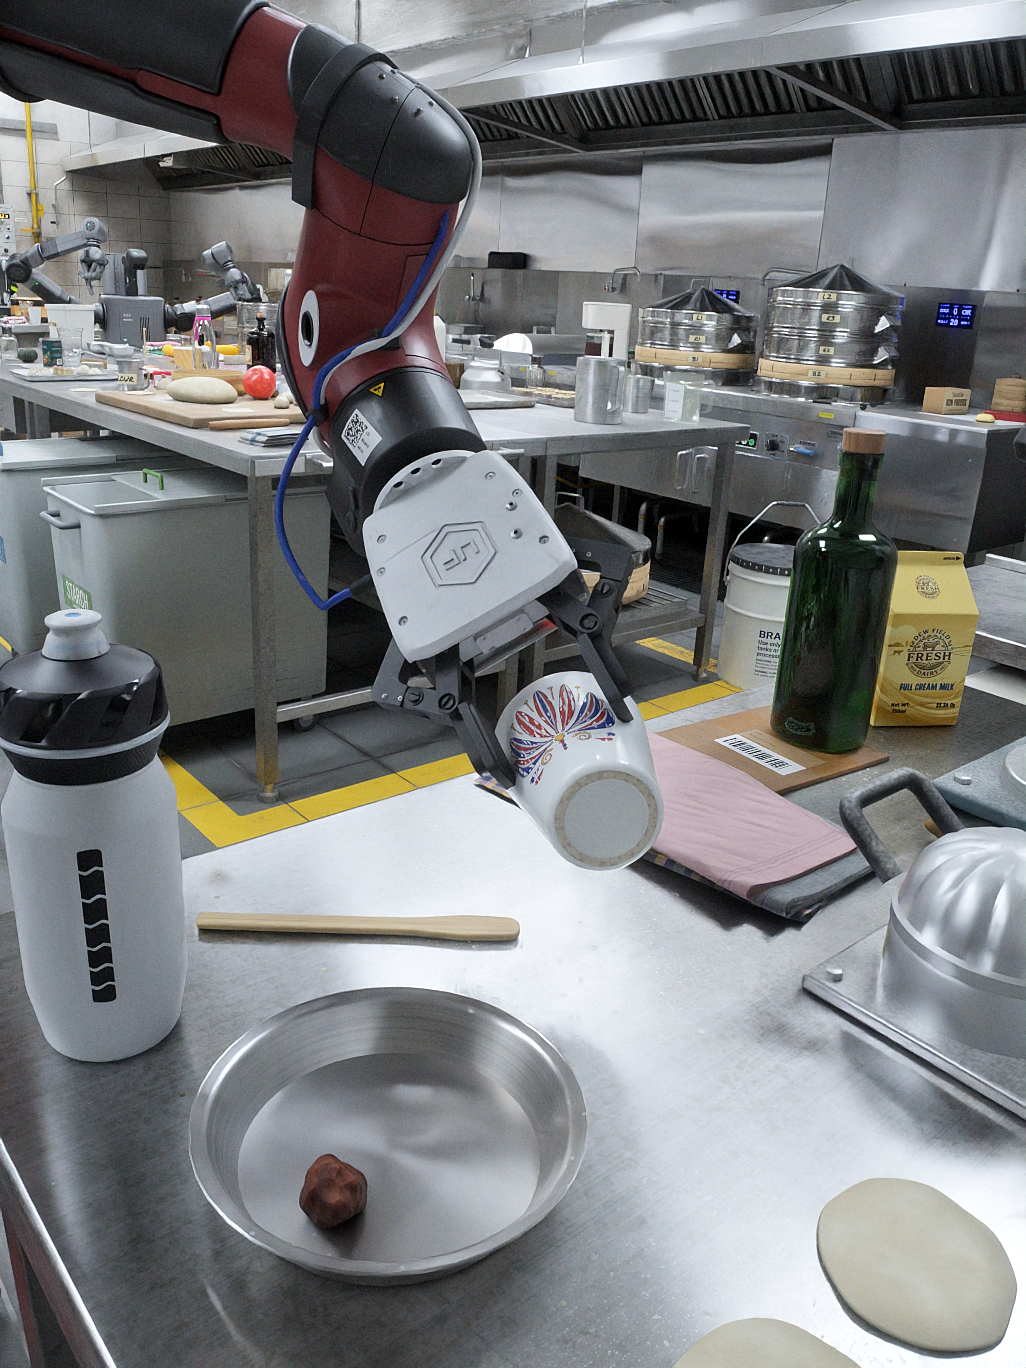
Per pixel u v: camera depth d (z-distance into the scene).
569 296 5.855
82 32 0.518
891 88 4.159
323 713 2.965
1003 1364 0.360
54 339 3.707
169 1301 0.369
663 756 0.796
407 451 0.583
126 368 3.021
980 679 1.181
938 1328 0.369
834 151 4.602
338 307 0.594
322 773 2.607
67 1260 0.382
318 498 2.604
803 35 3.547
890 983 0.547
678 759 0.790
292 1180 0.420
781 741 0.869
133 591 2.375
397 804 0.740
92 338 4.620
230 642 2.576
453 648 0.544
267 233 8.460
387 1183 0.422
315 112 0.526
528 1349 0.360
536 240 6.134
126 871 0.447
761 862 0.655
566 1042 0.514
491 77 4.839
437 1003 0.496
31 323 6.616
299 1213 0.405
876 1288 0.384
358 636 3.617
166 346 4.471
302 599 2.668
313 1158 0.432
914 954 0.526
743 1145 0.455
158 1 0.516
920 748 0.882
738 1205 0.424
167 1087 0.470
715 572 3.250
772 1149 0.454
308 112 0.527
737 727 0.892
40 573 2.858
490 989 0.550
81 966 0.454
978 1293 0.383
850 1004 0.539
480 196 6.433
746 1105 0.479
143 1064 0.483
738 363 4.529
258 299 5.273
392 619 0.547
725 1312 0.377
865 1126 0.469
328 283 0.598
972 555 4.473
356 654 3.443
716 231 5.163
